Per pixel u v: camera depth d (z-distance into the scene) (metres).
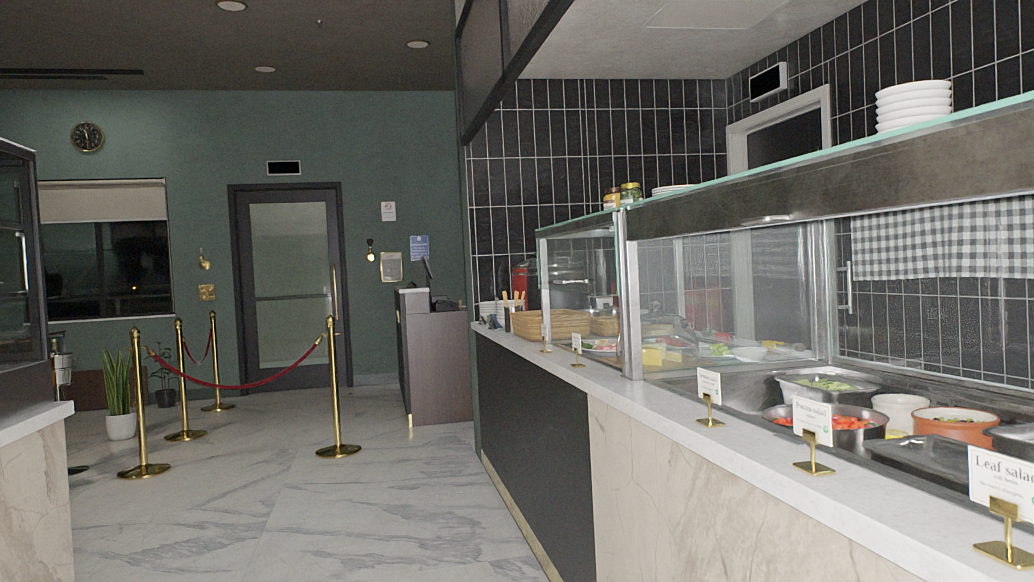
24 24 5.287
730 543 1.252
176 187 7.270
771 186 1.209
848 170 1.014
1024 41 2.572
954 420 1.457
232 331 7.411
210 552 3.187
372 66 6.767
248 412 6.511
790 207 1.158
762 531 1.142
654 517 1.600
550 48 3.810
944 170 0.847
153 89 7.190
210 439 5.476
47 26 5.347
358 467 4.454
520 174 4.402
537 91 4.413
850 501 0.917
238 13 5.265
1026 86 2.574
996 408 1.446
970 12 2.789
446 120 7.831
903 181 0.912
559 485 2.458
